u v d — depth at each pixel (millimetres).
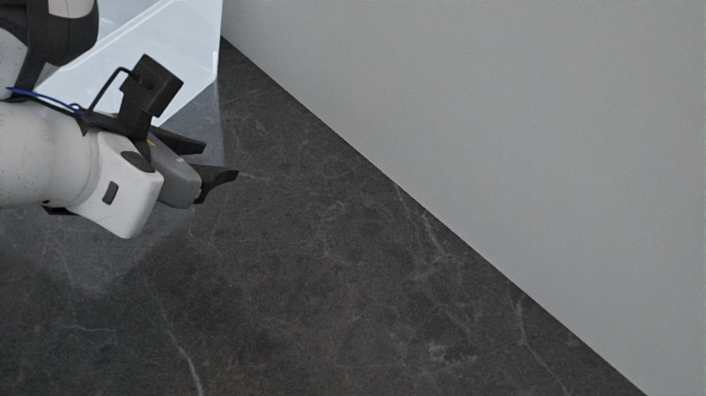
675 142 898
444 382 1068
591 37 922
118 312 1089
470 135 1128
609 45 909
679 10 833
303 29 1309
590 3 905
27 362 1028
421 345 1102
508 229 1150
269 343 1080
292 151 1322
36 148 715
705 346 983
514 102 1045
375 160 1312
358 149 1333
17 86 722
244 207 1232
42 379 1014
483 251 1209
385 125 1256
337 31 1248
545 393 1073
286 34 1349
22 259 1130
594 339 1115
